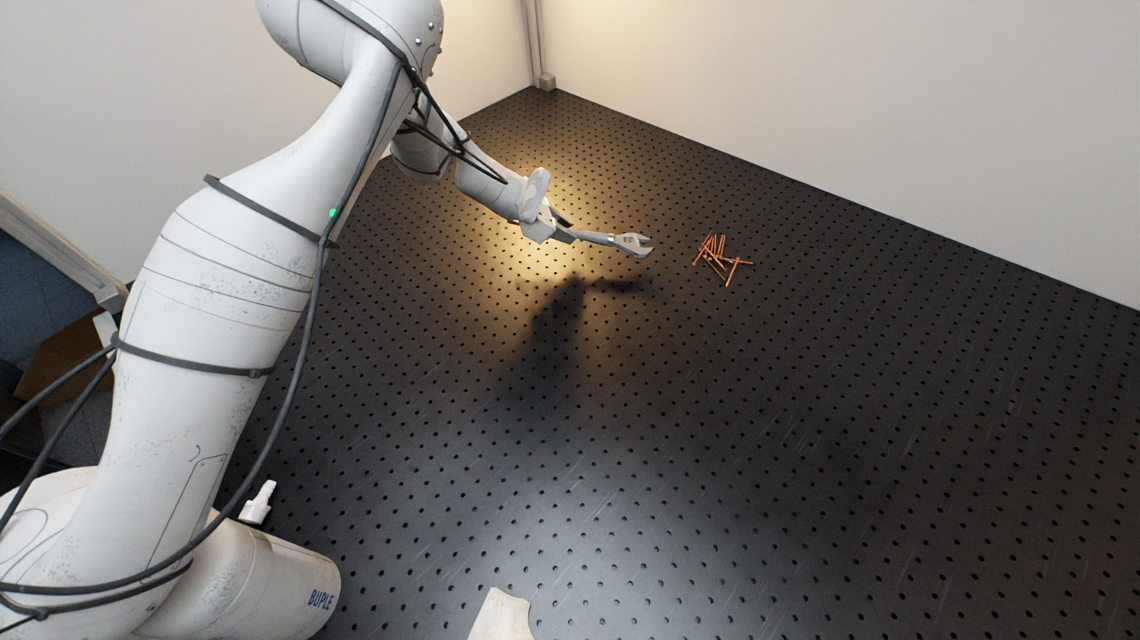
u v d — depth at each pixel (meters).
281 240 0.282
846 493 0.562
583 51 1.190
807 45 0.816
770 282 0.795
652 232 0.899
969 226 0.805
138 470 0.264
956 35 0.672
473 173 0.648
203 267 0.263
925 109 0.750
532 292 0.813
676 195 0.972
